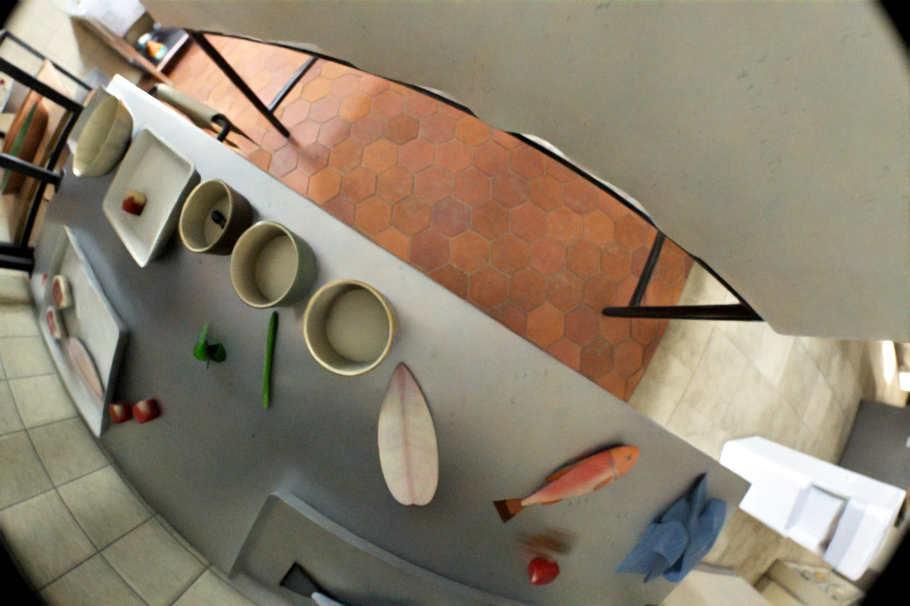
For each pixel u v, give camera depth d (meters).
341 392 0.299
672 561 0.233
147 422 0.292
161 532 0.257
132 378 0.297
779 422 1.145
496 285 1.209
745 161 0.201
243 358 0.301
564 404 0.298
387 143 1.254
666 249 1.223
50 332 0.275
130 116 0.290
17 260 0.260
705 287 1.208
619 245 1.222
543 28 0.212
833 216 0.145
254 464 0.291
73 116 0.329
